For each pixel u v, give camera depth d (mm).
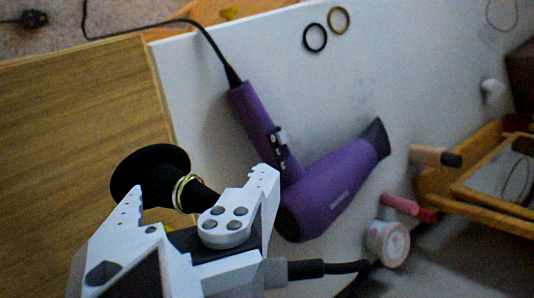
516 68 1009
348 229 691
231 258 165
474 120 932
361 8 737
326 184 574
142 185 237
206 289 153
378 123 713
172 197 224
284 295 610
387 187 753
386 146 702
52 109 322
